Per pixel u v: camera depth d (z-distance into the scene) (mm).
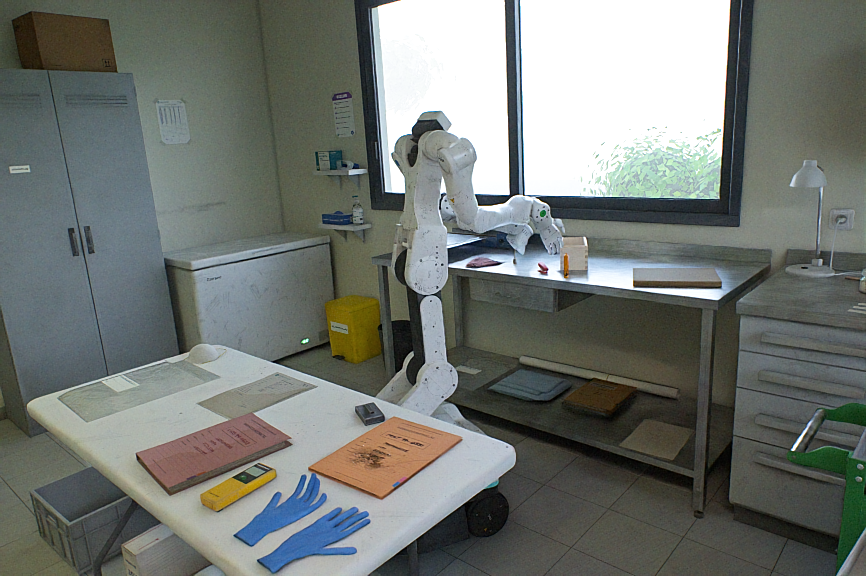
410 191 2196
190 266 3791
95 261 3553
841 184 2423
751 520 2326
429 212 2181
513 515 2482
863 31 2274
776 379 2057
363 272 4485
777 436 2128
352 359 4291
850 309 1949
